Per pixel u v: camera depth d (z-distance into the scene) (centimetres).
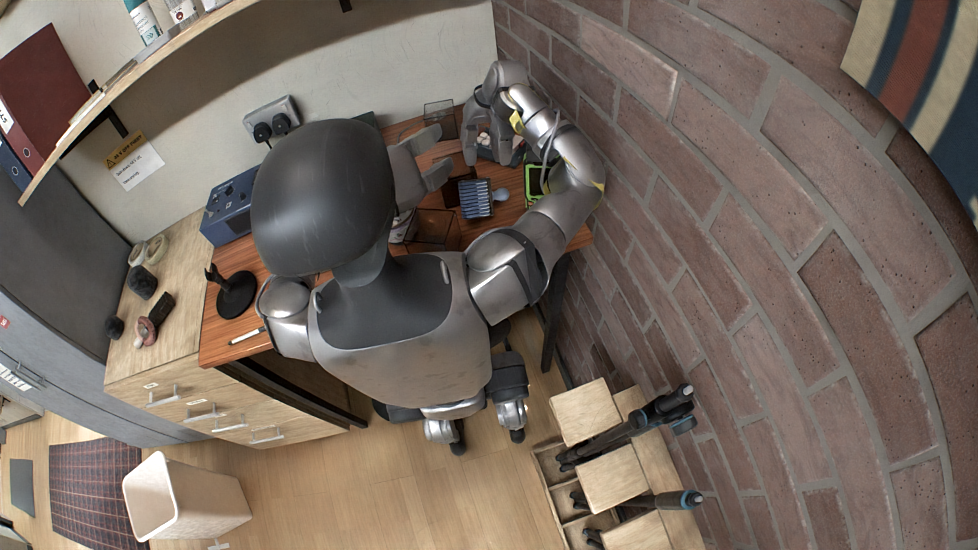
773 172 23.8
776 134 21.9
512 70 45.9
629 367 72.2
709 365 42.8
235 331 64.3
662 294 51.6
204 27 36.8
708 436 45.4
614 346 78.2
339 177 21.1
